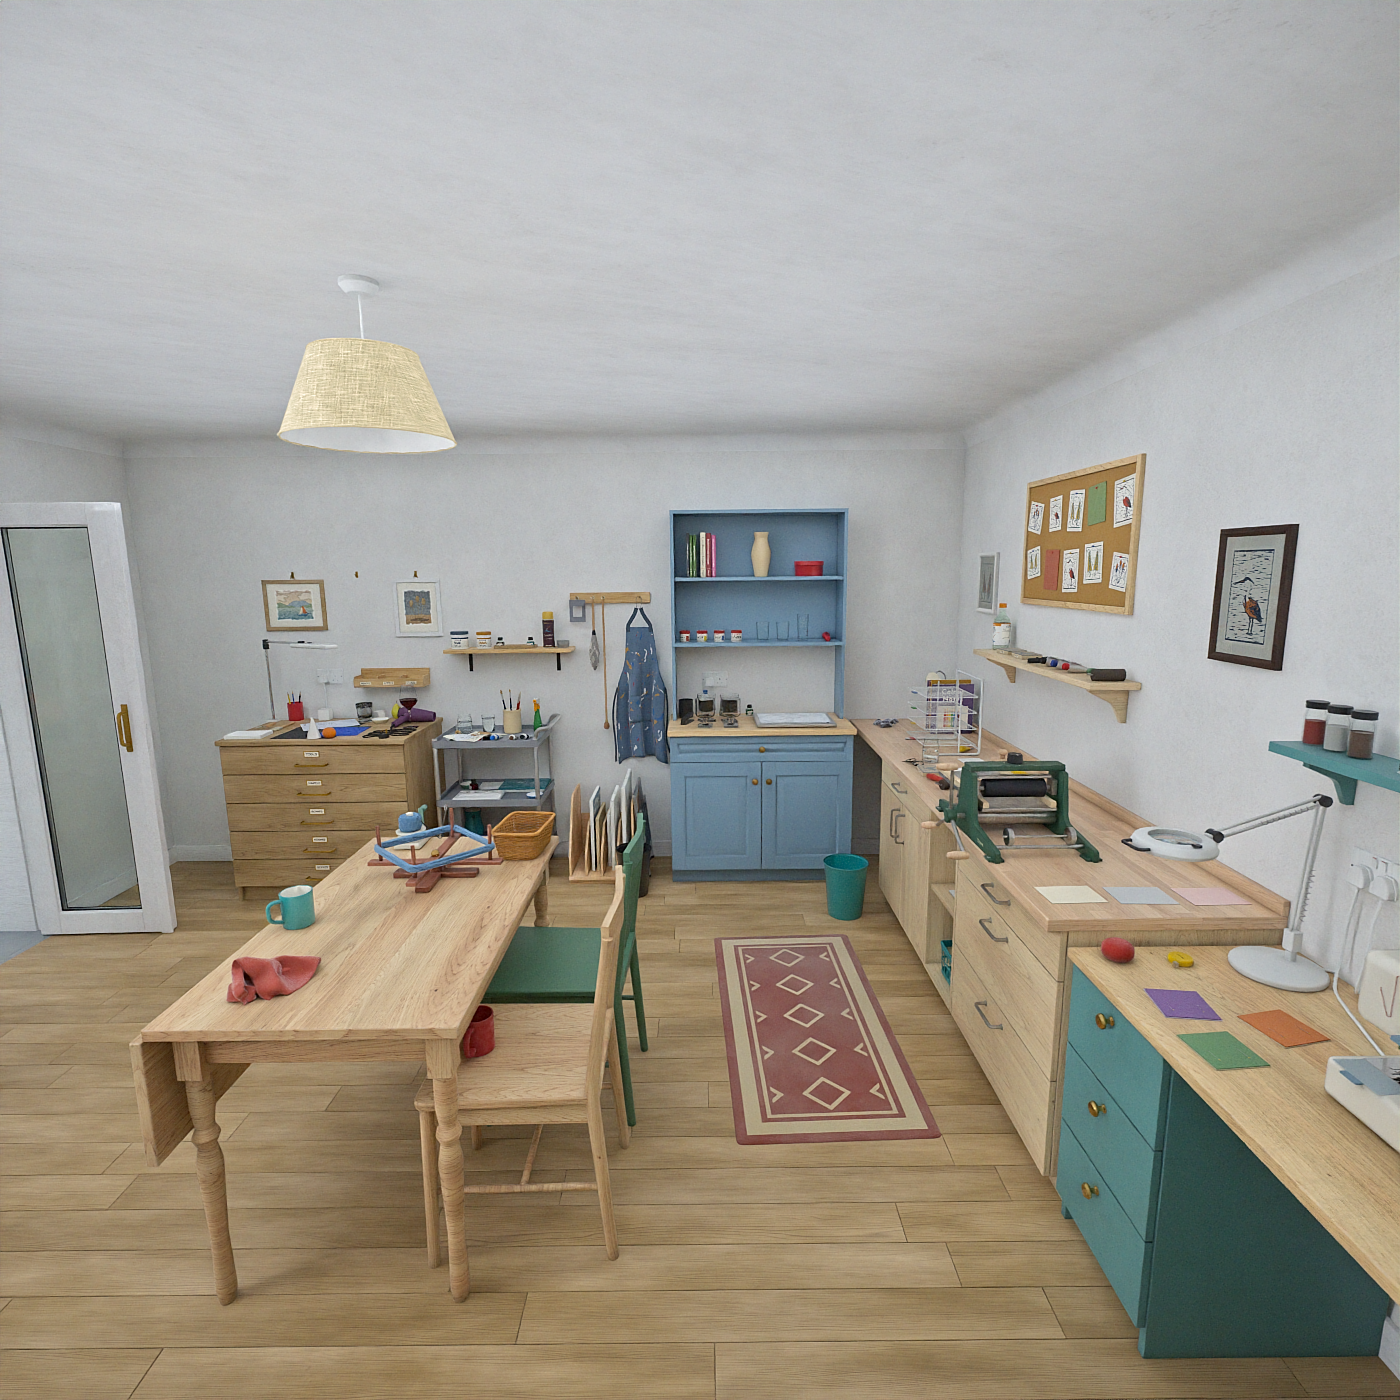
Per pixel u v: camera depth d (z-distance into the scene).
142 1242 1.968
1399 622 1.601
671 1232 1.981
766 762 4.020
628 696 4.385
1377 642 1.653
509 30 1.026
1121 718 2.629
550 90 1.155
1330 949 1.786
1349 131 1.288
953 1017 2.763
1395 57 1.100
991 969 2.393
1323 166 1.402
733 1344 1.693
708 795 4.051
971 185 1.458
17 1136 2.344
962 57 1.090
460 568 4.293
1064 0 0.982
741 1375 1.628
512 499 4.230
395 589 4.299
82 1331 1.738
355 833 3.928
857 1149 2.256
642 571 4.297
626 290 1.989
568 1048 2.006
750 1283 1.837
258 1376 1.637
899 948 3.438
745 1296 1.805
